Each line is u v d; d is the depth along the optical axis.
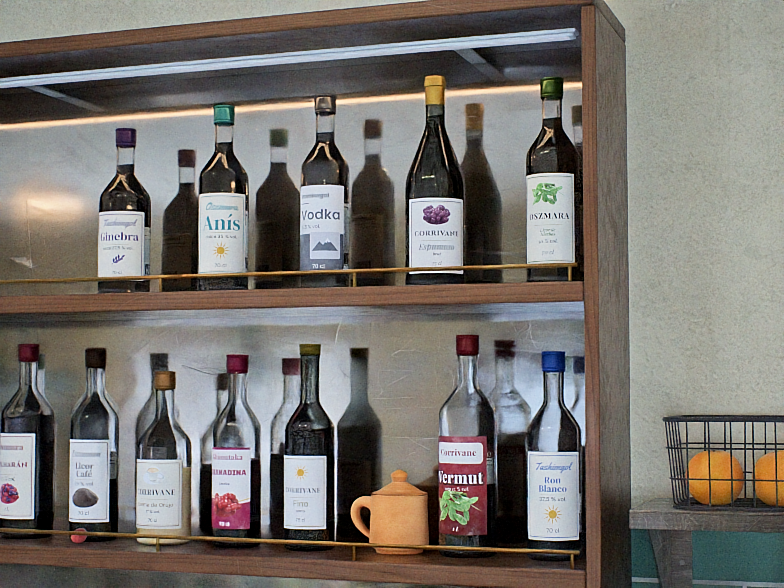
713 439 2.031
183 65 2.165
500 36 1.994
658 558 1.930
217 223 2.145
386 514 2.028
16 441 2.234
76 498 2.196
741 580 2.004
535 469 1.961
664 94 2.087
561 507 1.945
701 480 1.838
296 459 2.077
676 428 2.049
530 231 1.992
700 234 2.056
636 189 2.091
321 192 2.094
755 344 2.020
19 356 2.274
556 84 2.009
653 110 2.091
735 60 2.055
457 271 2.033
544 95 2.012
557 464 1.949
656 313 2.070
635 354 2.076
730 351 2.031
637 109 2.099
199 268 2.158
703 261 2.052
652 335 2.070
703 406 2.039
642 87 2.098
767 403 2.009
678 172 2.072
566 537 1.944
